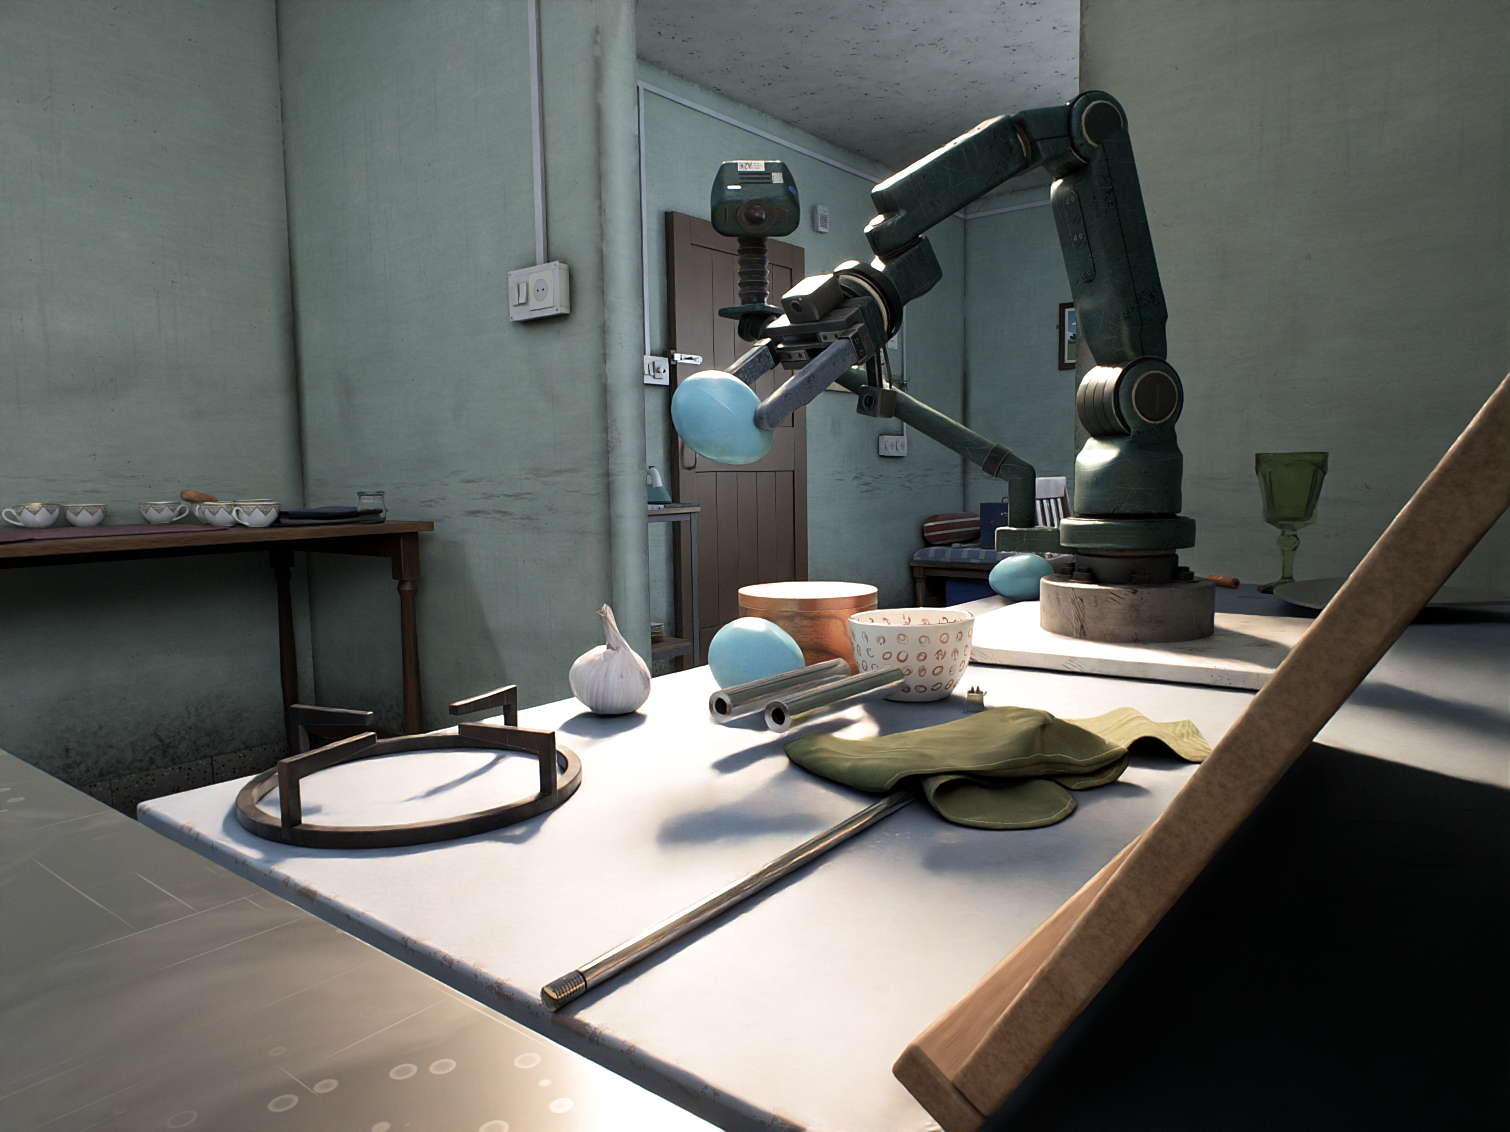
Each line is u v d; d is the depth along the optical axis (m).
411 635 2.595
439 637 2.727
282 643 3.016
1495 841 0.423
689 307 4.408
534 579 2.451
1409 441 1.302
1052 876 0.396
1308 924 0.350
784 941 0.345
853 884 0.392
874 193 0.808
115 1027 0.109
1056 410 6.202
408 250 2.662
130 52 2.689
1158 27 1.449
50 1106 0.095
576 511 2.334
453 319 2.565
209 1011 0.112
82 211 2.622
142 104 2.719
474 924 0.362
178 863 0.156
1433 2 1.244
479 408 2.529
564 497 2.356
